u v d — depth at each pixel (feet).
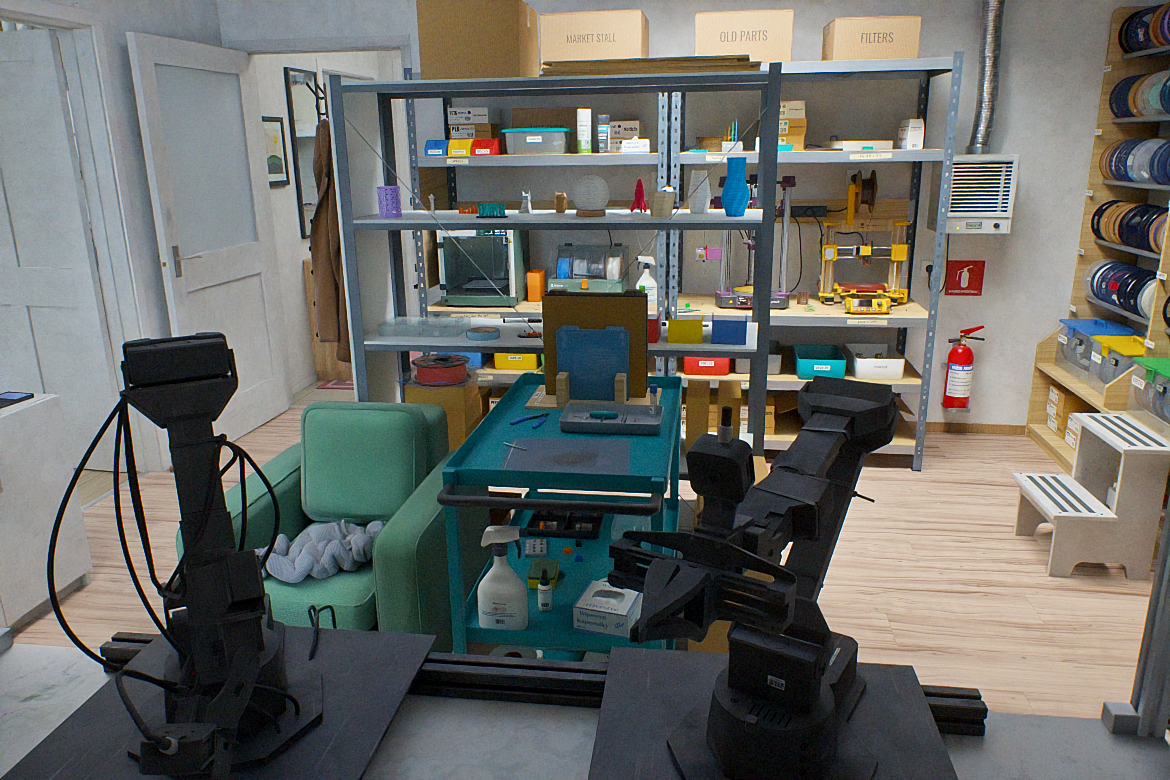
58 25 11.595
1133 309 12.309
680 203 14.554
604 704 3.292
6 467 8.852
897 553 10.635
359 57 20.807
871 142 12.825
